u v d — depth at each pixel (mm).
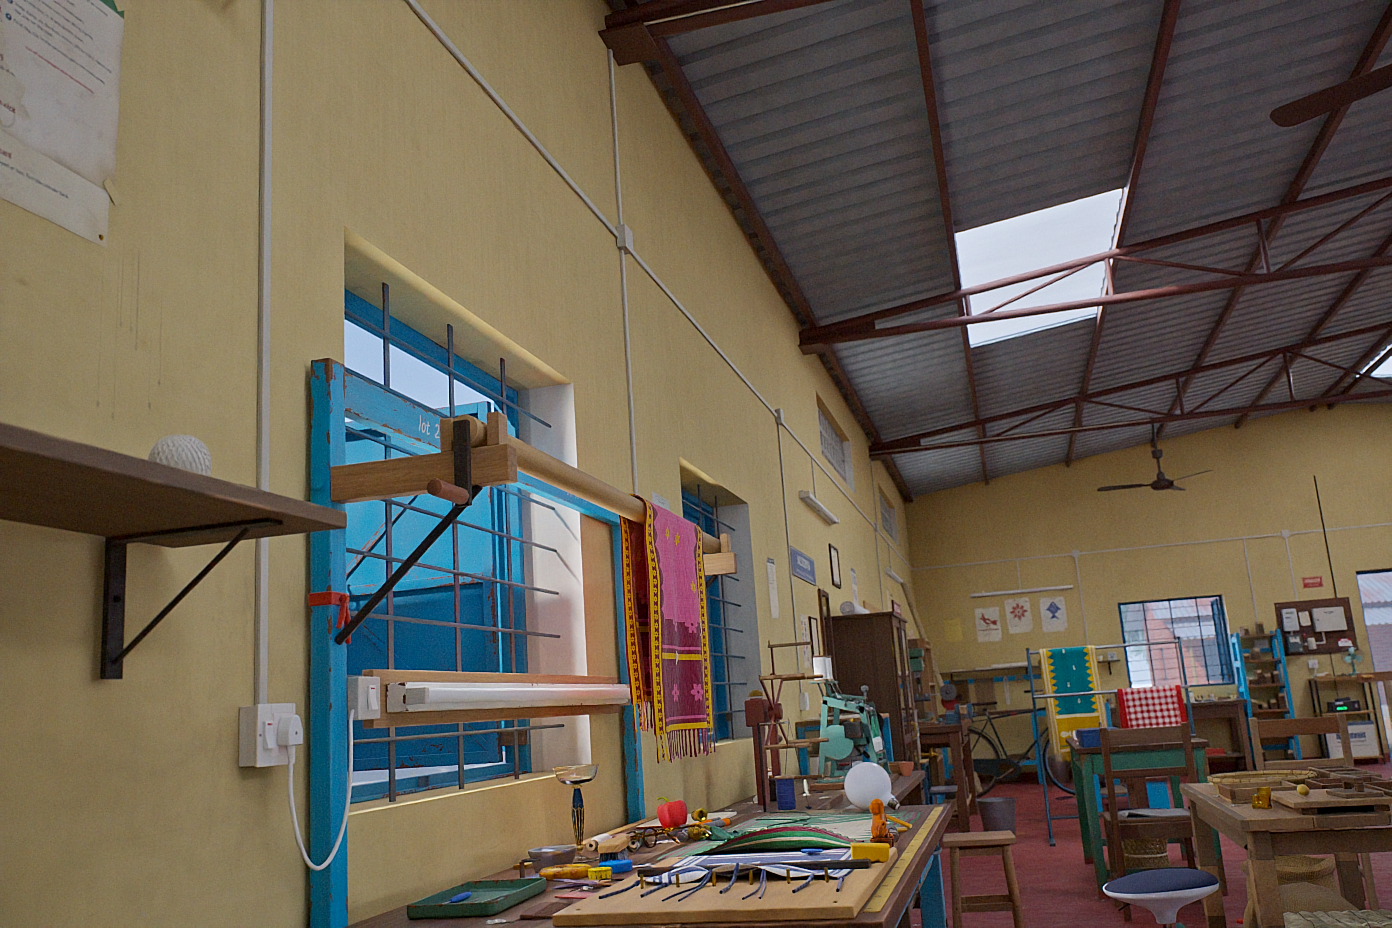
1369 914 3382
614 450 3640
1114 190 6669
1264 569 13922
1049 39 4974
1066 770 13412
